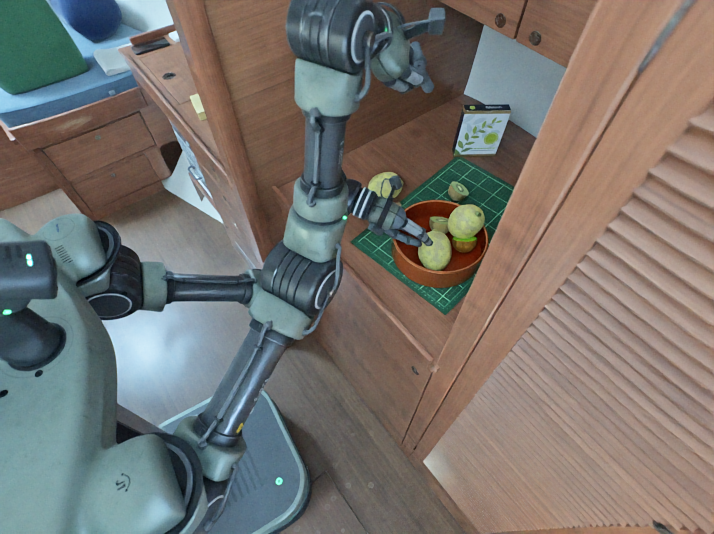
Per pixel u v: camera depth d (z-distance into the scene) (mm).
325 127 478
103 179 2109
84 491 462
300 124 1025
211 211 2254
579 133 337
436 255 902
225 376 612
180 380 1749
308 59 441
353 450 1596
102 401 538
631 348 408
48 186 2336
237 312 1929
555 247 422
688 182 293
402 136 1246
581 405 523
